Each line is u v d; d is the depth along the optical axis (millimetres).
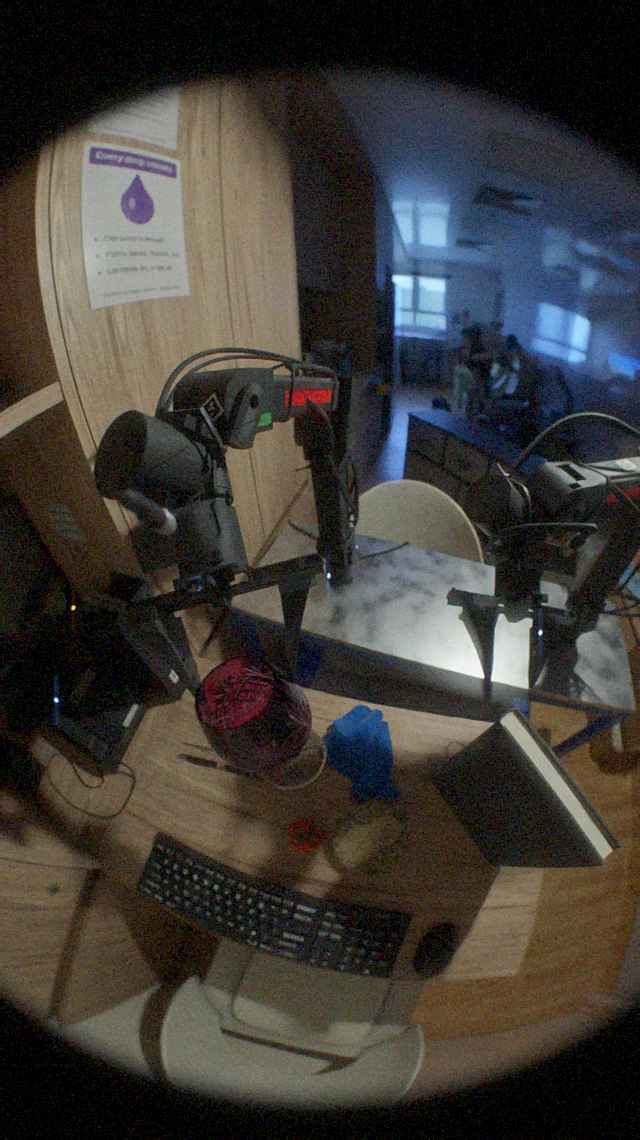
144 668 505
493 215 1284
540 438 306
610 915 438
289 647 245
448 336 4906
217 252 350
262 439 756
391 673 990
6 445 319
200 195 227
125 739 500
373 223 1291
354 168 830
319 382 341
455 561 789
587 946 371
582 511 288
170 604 243
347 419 415
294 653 246
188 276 327
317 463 491
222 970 352
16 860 177
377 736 520
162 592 513
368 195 1093
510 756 263
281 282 590
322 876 369
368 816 422
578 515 292
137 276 245
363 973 229
